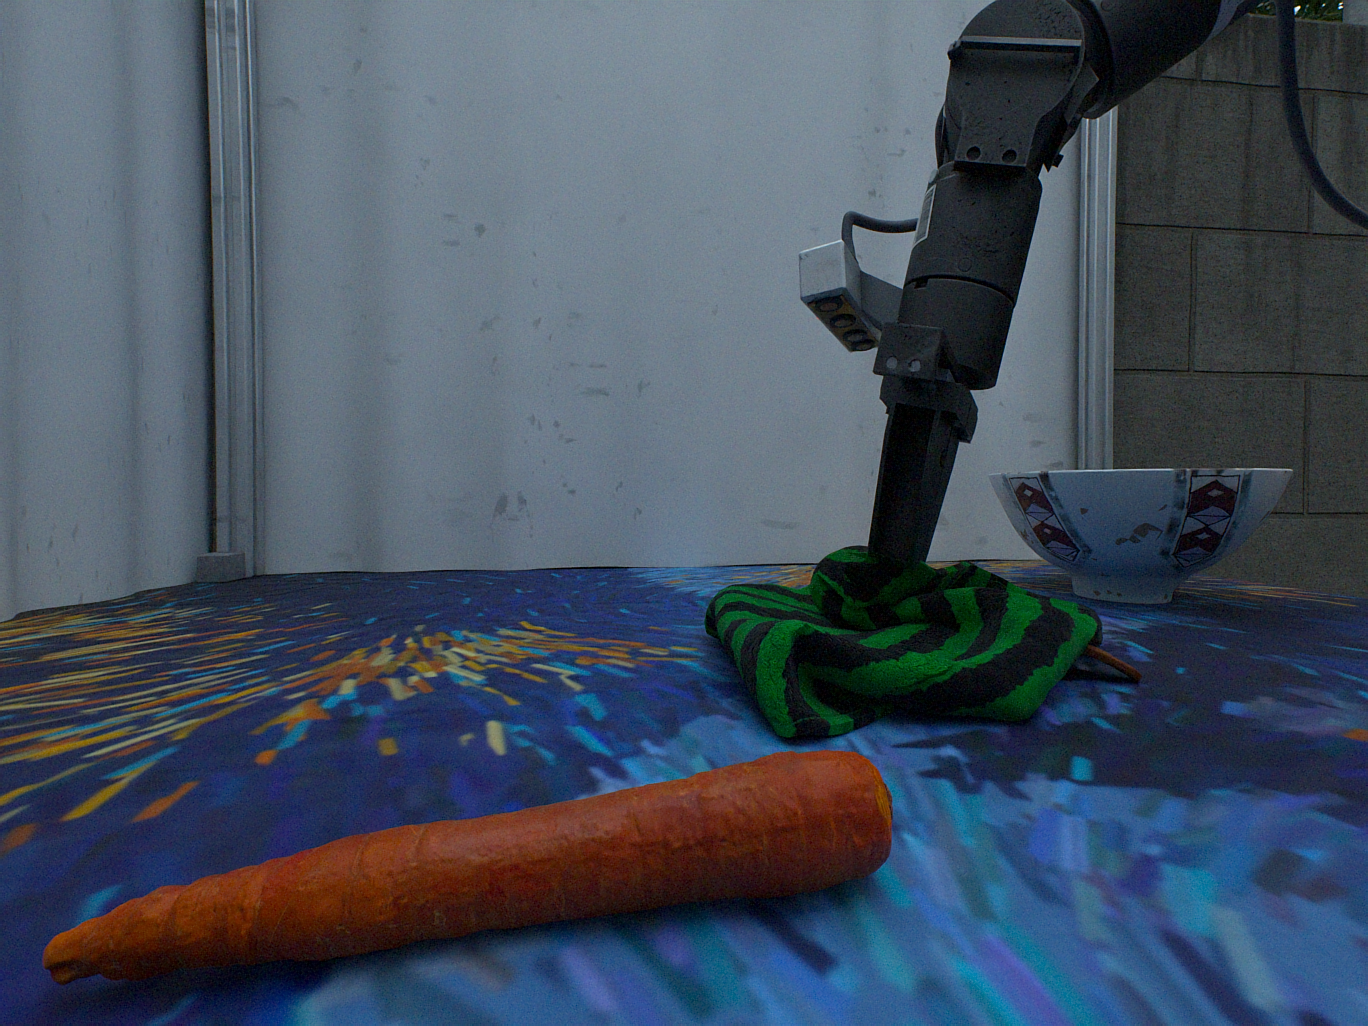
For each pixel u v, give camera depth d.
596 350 0.753
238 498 0.644
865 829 0.132
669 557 0.750
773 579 0.645
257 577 0.655
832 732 0.226
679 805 0.131
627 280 0.750
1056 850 0.157
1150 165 0.915
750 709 0.258
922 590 0.325
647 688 0.286
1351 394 0.975
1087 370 0.821
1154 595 0.501
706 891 0.128
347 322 0.703
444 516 0.718
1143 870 0.150
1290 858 0.157
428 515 0.712
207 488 0.648
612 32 0.750
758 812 0.130
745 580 0.638
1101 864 0.152
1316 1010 0.112
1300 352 0.960
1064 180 0.837
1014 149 0.277
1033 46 0.271
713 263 0.759
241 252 0.643
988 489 0.838
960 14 0.817
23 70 0.478
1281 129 0.950
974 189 0.289
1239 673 0.313
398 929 0.117
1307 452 0.963
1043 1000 0.111
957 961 0.120
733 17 0.768
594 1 0.748
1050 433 0.832
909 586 0.320
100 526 0.518
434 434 0.715
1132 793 0.187
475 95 0.718
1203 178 0.930
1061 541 0.502
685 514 0.751
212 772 0.201
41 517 0.487
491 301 0.718
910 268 0.313
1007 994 0.113
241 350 0.643
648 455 0.748
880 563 0.325
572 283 0.746
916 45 0.811
